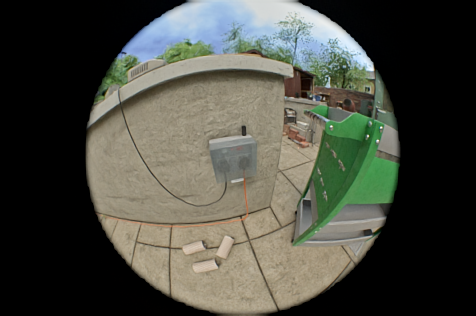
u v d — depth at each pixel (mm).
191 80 283
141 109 253
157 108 284
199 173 467
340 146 240
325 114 348
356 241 208
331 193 251
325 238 370
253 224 654
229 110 382
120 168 295
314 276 206
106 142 204
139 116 260
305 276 230
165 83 253
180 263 325
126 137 263
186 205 538
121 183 322
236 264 384
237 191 592
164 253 349
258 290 217
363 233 228
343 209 321
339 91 2845
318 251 348
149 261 240
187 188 486
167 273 226
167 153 377
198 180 482
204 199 553
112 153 244
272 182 644
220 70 289
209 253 441
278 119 456
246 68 292
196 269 291
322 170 378
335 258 242
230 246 469
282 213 708
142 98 236
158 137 333
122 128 239
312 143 1882
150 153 345
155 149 347
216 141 385
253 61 282
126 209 403
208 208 600
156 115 293
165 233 497
